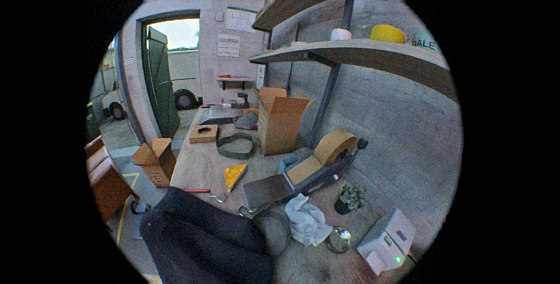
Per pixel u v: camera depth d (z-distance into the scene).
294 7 0.464
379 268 0.130
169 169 1.042
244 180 0.432
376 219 0.318
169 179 1.016
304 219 0.294
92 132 0.937
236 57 1.332
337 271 0.187
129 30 0.432
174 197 0.297
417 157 0.246
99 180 0.332
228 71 1.399
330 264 0.207
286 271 0.196
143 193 0.884
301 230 0.272
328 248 0.249
